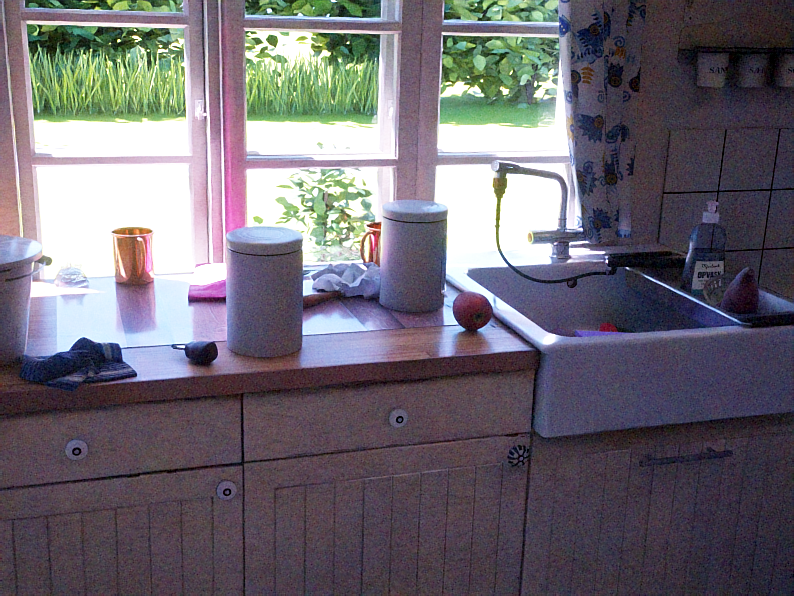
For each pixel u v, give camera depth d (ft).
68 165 6.881
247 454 5.366
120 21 6.718
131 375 5.078
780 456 6.474
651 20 7.701
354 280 6.737
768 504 6.556
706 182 8.217
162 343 5.565
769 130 8.257
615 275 7.502
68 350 5.414
